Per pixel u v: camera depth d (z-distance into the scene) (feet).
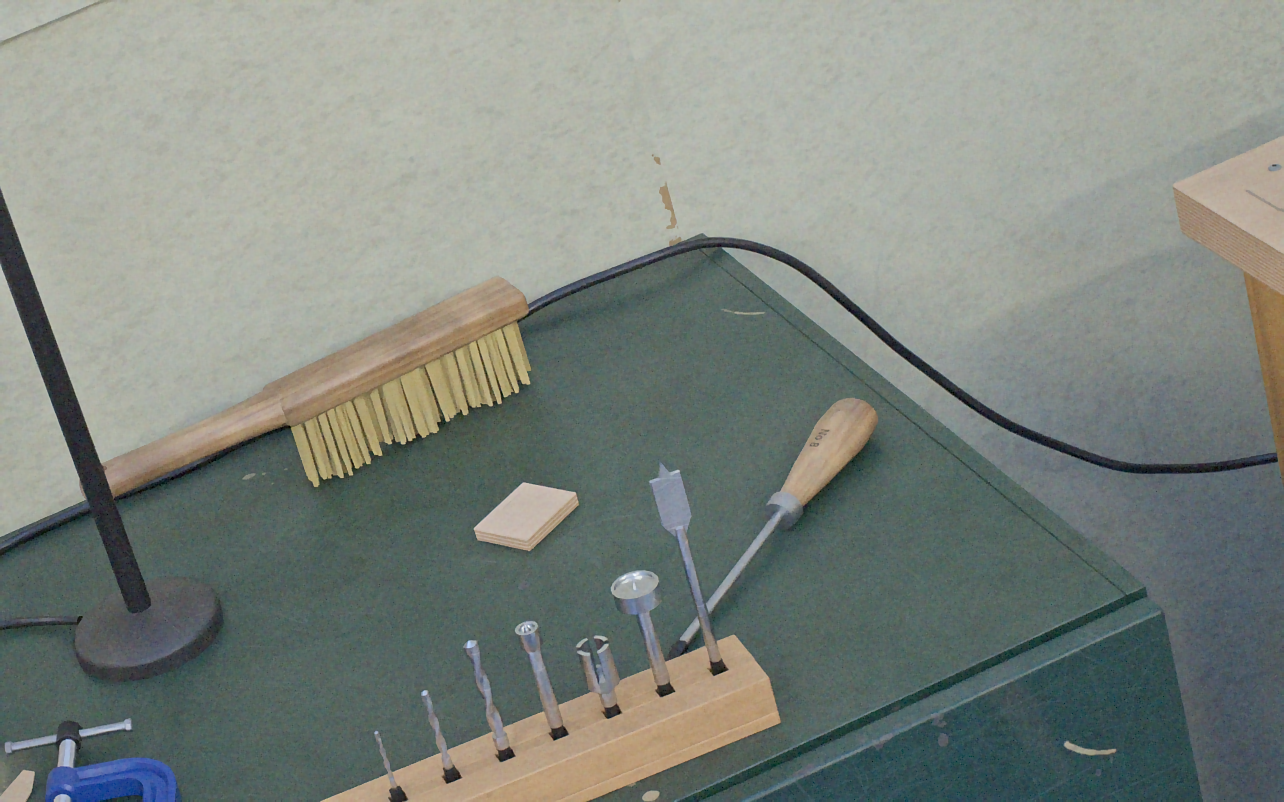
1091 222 8.027
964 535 6.402
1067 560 6.243
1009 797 6.112
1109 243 8.063
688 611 6.453
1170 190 8.059
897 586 6.327
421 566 6.851
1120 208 8.037
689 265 7.561
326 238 7.463
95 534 7.327
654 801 6.000
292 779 6.368
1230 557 8.508
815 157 7.747
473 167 7.505
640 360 7.279
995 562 6.302
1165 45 7.909
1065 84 7.869
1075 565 6.223
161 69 7.208
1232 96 8.014
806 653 6.235
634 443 7.008
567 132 7.541
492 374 7.260
